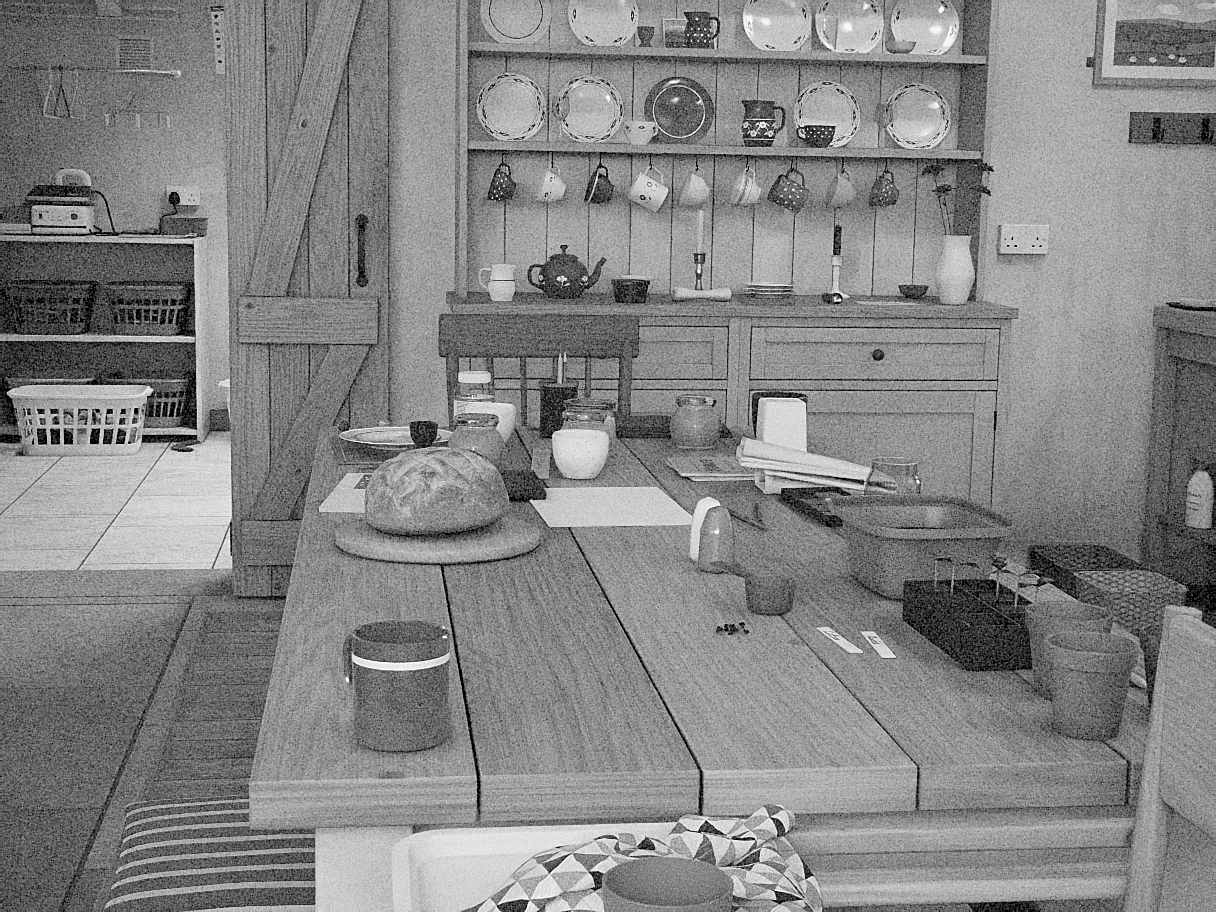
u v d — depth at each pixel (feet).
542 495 8.714
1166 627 4.348
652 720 5.264
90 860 10.671
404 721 4.906
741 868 4.078
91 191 26.514
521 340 12.414
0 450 25.620
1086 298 17.935
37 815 11.386
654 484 9.241
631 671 5.776
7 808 11.504
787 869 4.122
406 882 4.058
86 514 21.106
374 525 7.478
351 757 4.882
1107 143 17.715
